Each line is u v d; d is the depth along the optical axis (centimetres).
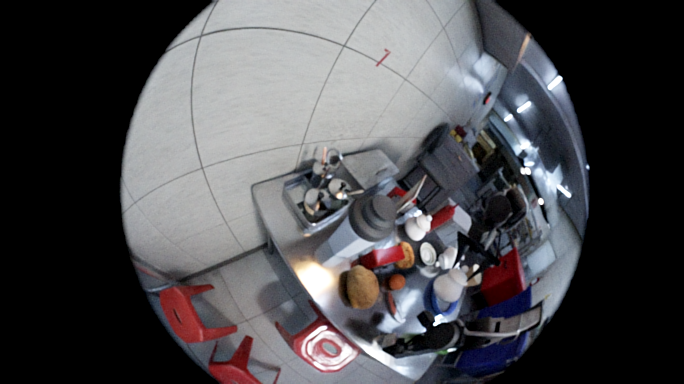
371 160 62.6
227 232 48.0
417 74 43.6
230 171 31.0
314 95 31.4
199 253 39.5
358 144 64.5
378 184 60.2
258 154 34.5
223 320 41.2
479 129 504.4
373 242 28.8
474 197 412.1
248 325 50.3
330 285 33.6
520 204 20.4
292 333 61.8
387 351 21.8
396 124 69.6
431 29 23.5
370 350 24.2
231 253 63.3
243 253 74.5
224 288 57.4
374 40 24.1
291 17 11.1
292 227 38.6
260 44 13.0
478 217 273.9
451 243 177.1
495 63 61.5
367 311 32.4
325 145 51.2
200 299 39.0
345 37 20.7
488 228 24.0
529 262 226.6
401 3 13.4
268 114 27.5
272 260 89.2
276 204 40.1
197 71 7.6
